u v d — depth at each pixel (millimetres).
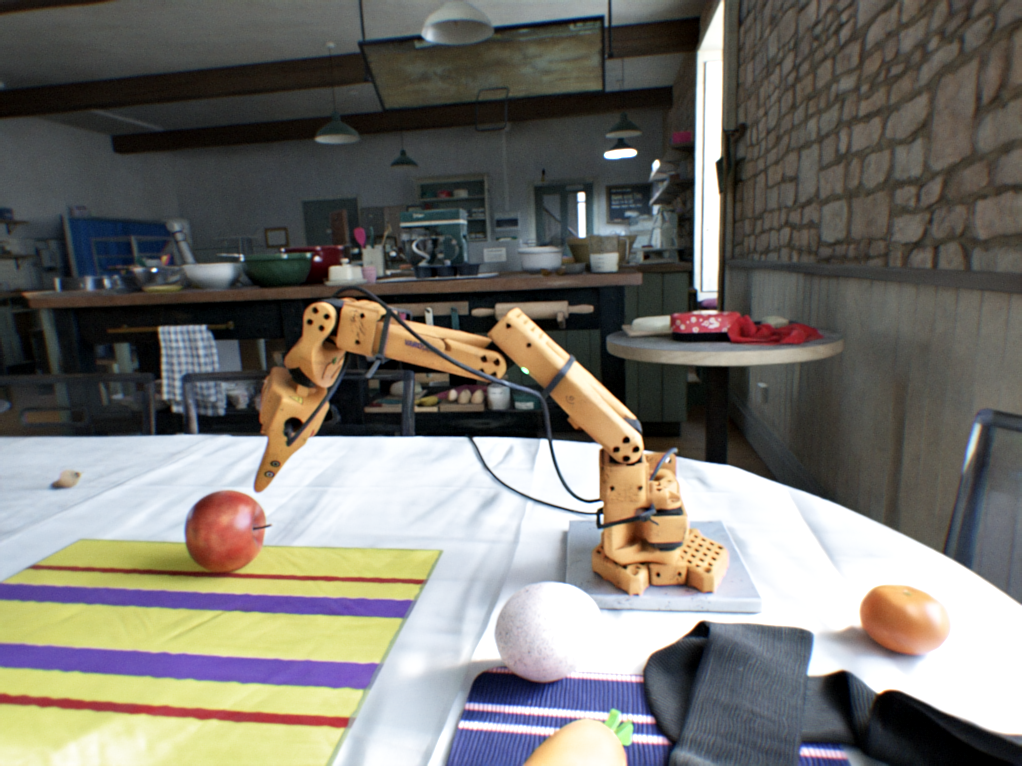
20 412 5144
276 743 376
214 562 566
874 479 1864
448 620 497
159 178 10013
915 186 1710
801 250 2736
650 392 3543
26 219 7708
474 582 554
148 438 1080
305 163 9988
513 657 392
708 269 5444
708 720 363
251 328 2509
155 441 1057
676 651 418
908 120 1735
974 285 1291
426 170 9717
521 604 402
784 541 603
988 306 1295
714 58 5113
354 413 2491
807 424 2487
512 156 9477
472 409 2423
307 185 10054
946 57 1551
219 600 542
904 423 1670
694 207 5468
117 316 2592
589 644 404
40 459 996
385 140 9722
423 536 652
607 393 517
